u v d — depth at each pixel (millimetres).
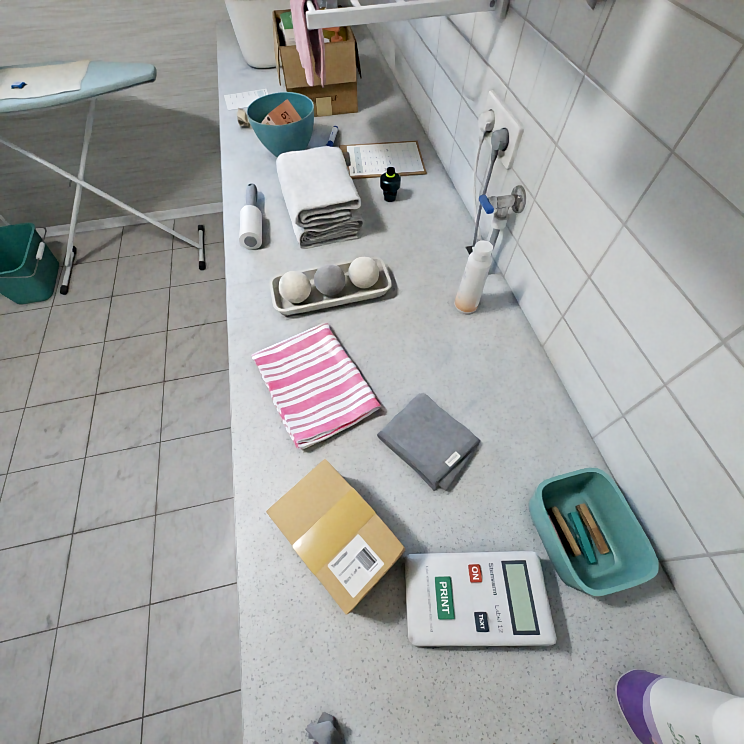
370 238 949
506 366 757
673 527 539
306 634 534
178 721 1163
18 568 1378
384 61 1456
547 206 675
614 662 516
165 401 1719
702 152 405
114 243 2253
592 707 492
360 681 507
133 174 2117
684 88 411
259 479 644
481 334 797
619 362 579
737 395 418
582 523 601
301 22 719
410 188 1052
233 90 1344
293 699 498
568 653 521
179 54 1733
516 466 654
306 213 859
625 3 458
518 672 511
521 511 616
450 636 499
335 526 521
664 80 430
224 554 1398
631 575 530
